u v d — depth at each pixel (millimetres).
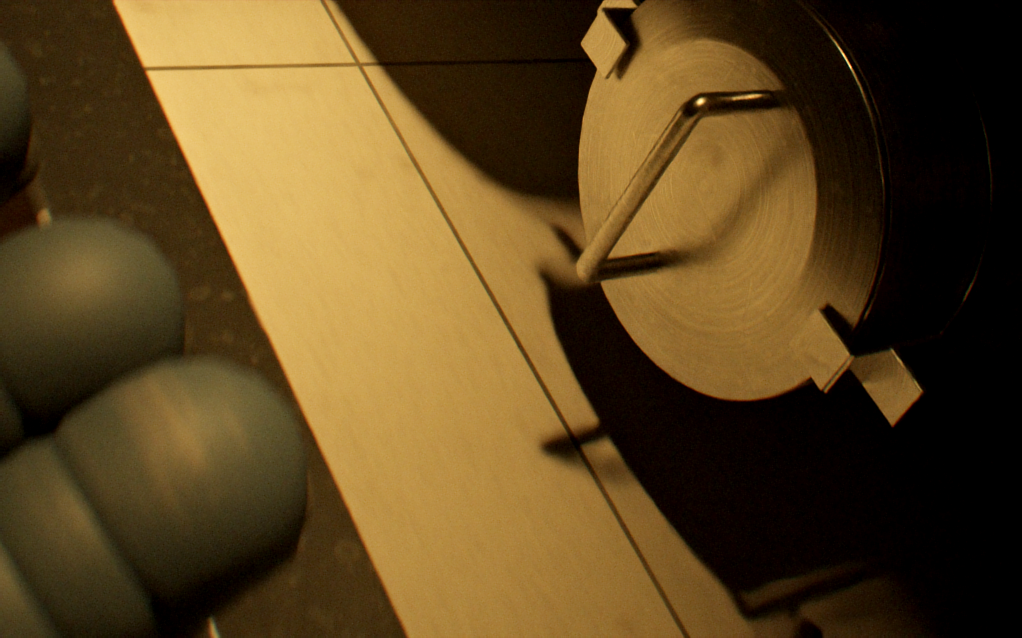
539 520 488
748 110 449
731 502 535
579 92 682
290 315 504
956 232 458
